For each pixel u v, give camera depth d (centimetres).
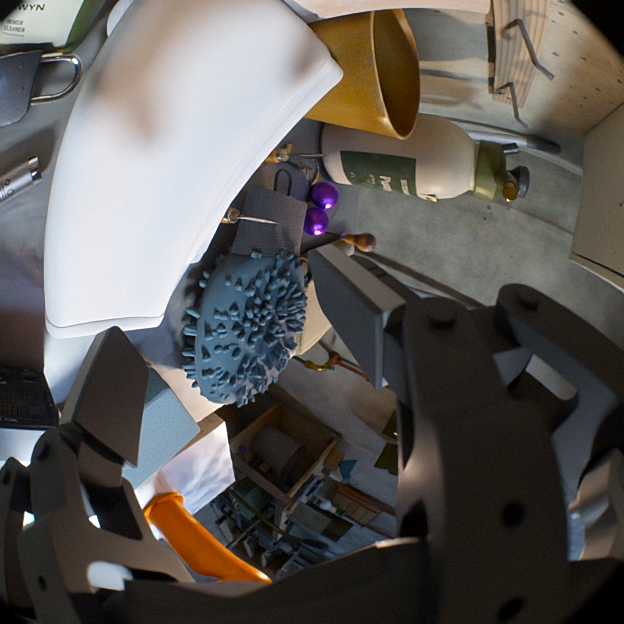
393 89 19.8
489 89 23.8
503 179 19.3
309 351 119.5
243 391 30.9
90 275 11.3
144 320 17.3
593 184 17.2
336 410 121.7
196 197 12.5
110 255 11.8
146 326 17.8
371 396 105.8
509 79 16.3
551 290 50.7
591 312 41.6
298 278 32.7
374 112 14.5
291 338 36.7
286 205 26.3
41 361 13.8
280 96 10.2
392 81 19.3
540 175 42.3
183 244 14.5
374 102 13.5
